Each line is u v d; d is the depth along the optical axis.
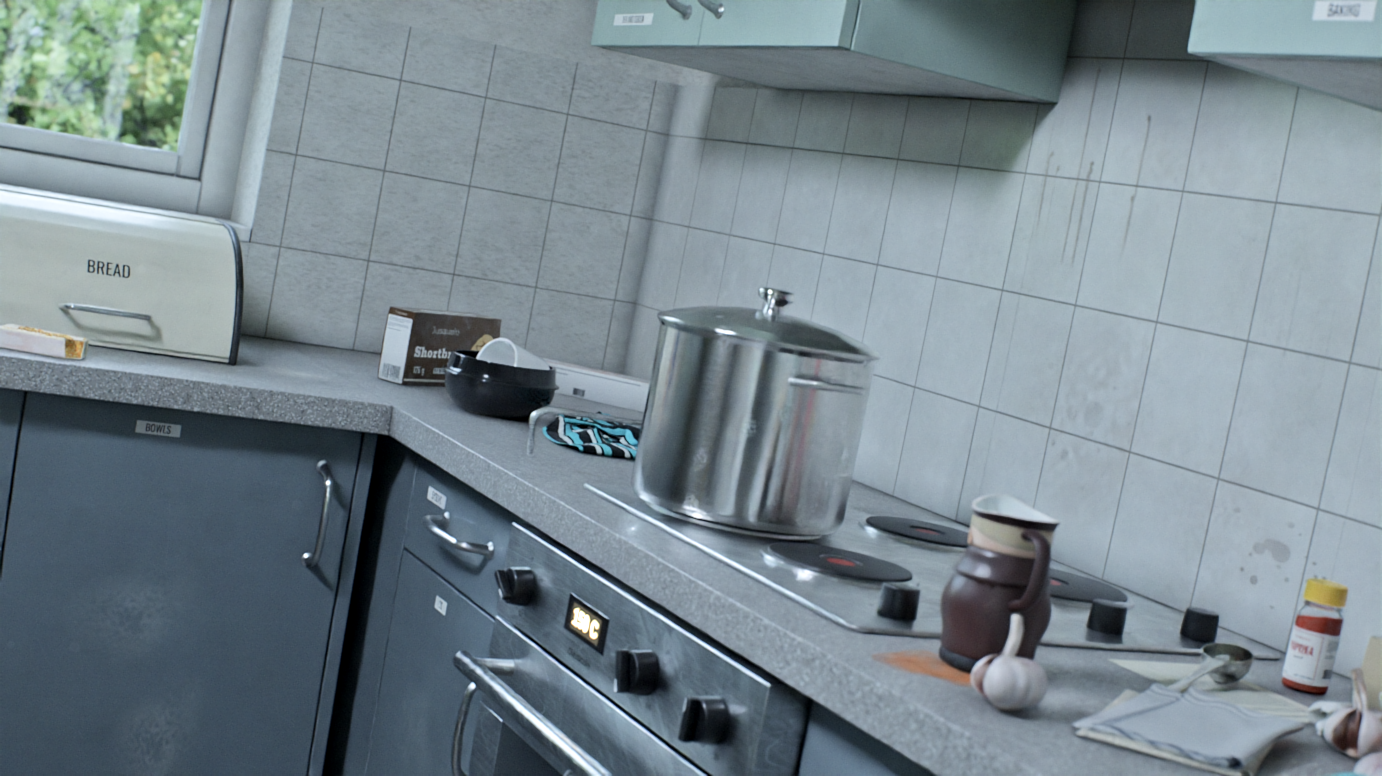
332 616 2.535
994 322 2.360
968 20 2.220
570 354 3.247
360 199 3.033
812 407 1.923
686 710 1.590
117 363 2.366
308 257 3.011
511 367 2.513
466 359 2.525
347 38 2.977
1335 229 1.864
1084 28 2.266
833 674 1.460
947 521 2.370
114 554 2.379
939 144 2.516
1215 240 2.020
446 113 3.073
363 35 2.988
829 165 2.765
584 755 1.711
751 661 1.613
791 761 1.563
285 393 2.406
